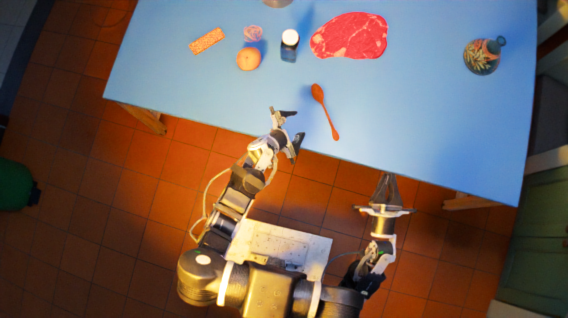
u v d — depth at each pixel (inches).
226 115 58.97
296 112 53.55
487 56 54.70
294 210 86.03
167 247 85.21
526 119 59.09
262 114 58.99
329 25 59.69
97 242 85.22
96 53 89.43
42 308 83.58
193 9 60.62
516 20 60.80
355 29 59.58
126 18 90.27
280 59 59.80
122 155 87.09
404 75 59.63
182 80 59.48
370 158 58.41
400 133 58.78
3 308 83.36
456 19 60.64
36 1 91.11
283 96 59.25
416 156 58.46
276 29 60.27
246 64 57.18
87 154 87.10
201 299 38.19
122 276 84.54
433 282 84.56
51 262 84.69
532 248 72.78
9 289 83.88
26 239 85.14
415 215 85.96
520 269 75.44
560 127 85.00
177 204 86.09
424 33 60.33
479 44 55.41
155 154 87.12
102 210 85.91
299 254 66.41
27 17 90.66
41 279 84.26
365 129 58.82
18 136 87.52
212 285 37.46
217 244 42.09
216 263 38.62
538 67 88.05
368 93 59.34
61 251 84.96
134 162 86.94
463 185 58.06
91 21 90.27
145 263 84.85
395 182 44.53
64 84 88.72
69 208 85.91
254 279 36.81
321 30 59.60
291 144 52.39
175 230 85.56
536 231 73.11
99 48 89.55
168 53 59.90
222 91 59.32
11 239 85.10
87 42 89.73
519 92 59.52
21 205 83.46
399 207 44.89
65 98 88.38
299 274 40.02
